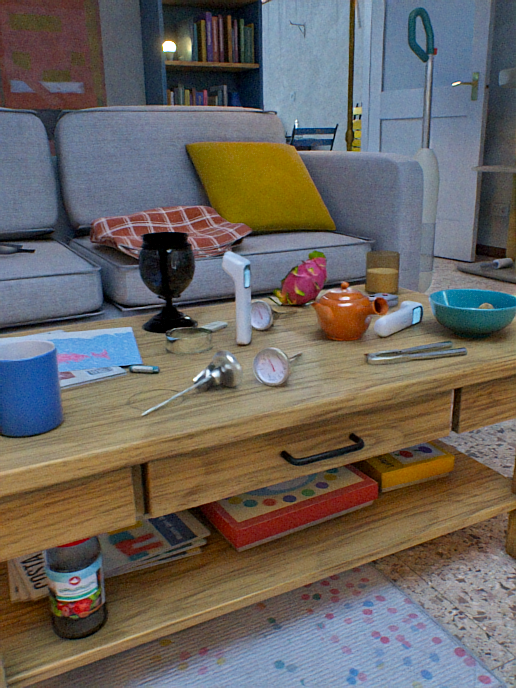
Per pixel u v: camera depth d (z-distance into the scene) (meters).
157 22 3.406
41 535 0.756
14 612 0.909
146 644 1.012
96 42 3.534
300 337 1.122
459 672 0.949
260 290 1.902
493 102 3.982
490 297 1.162
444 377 0.943
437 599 1.108
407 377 0.928
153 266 1.124
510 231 3.800
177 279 1.137
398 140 4.297
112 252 1.900
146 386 0.913
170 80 3.779
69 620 0.846
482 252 4.239
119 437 0.758
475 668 0.956
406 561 1.208
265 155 2.232
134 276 1.730
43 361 0.748
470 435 1.709
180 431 0.772
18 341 0.801
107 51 3.598
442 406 0.999
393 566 1.195
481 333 1.078
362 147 4.637
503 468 1.538
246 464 0.860
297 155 2.323
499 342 1.075
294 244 1.977
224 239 1.837
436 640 1.010
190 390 0.895
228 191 2.092
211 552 1.032
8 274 1.612
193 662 0.975
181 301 1.803
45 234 2.187
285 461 0.888
